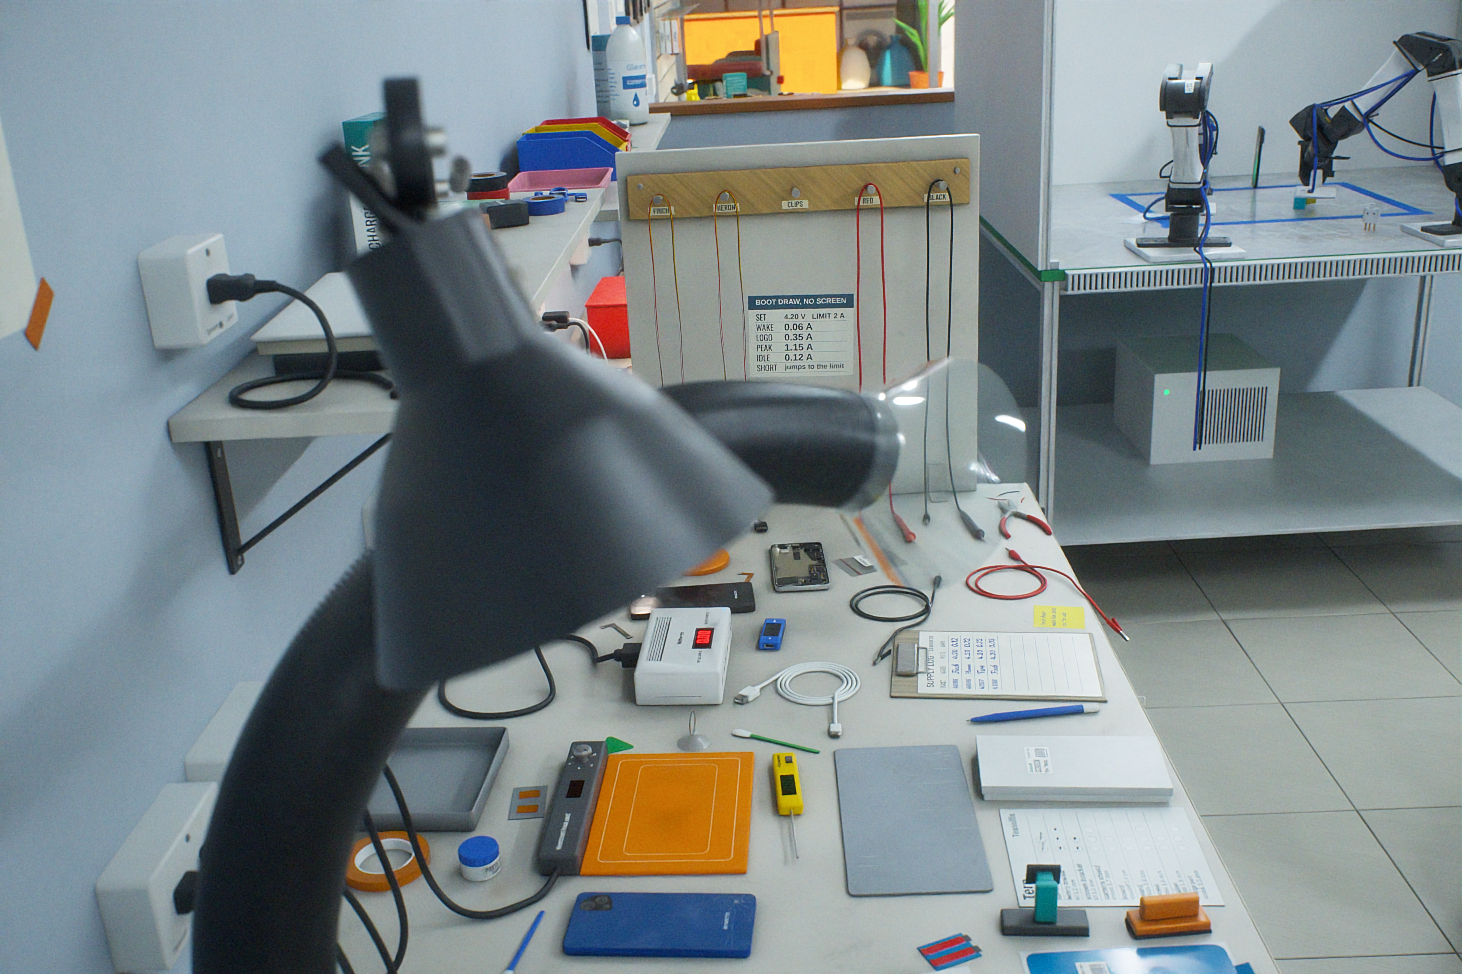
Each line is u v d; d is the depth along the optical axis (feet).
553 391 1.410
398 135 1.402
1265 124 13.174
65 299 2.916
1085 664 5.167
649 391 1.484
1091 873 4.025
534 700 5.159
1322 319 14.172
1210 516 11.104
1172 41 12.905
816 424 2.400
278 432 3.372
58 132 2.916
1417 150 13.275
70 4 2.990
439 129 1.464
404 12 5.832
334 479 3.648
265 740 2.039
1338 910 7.732
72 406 2.927
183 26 3.576
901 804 4.391
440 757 4.804
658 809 4.423
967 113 12.413
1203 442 12.194
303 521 4.323
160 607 3.301
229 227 3.828
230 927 2.053
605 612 1.323
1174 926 3.748
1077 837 4.191
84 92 3.036
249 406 3.411
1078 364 14.375
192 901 3.039
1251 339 14.255
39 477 2.783
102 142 3.110
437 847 4.321
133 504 3.185
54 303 2.871
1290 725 9.555
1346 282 14.037
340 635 2.044
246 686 3.721
